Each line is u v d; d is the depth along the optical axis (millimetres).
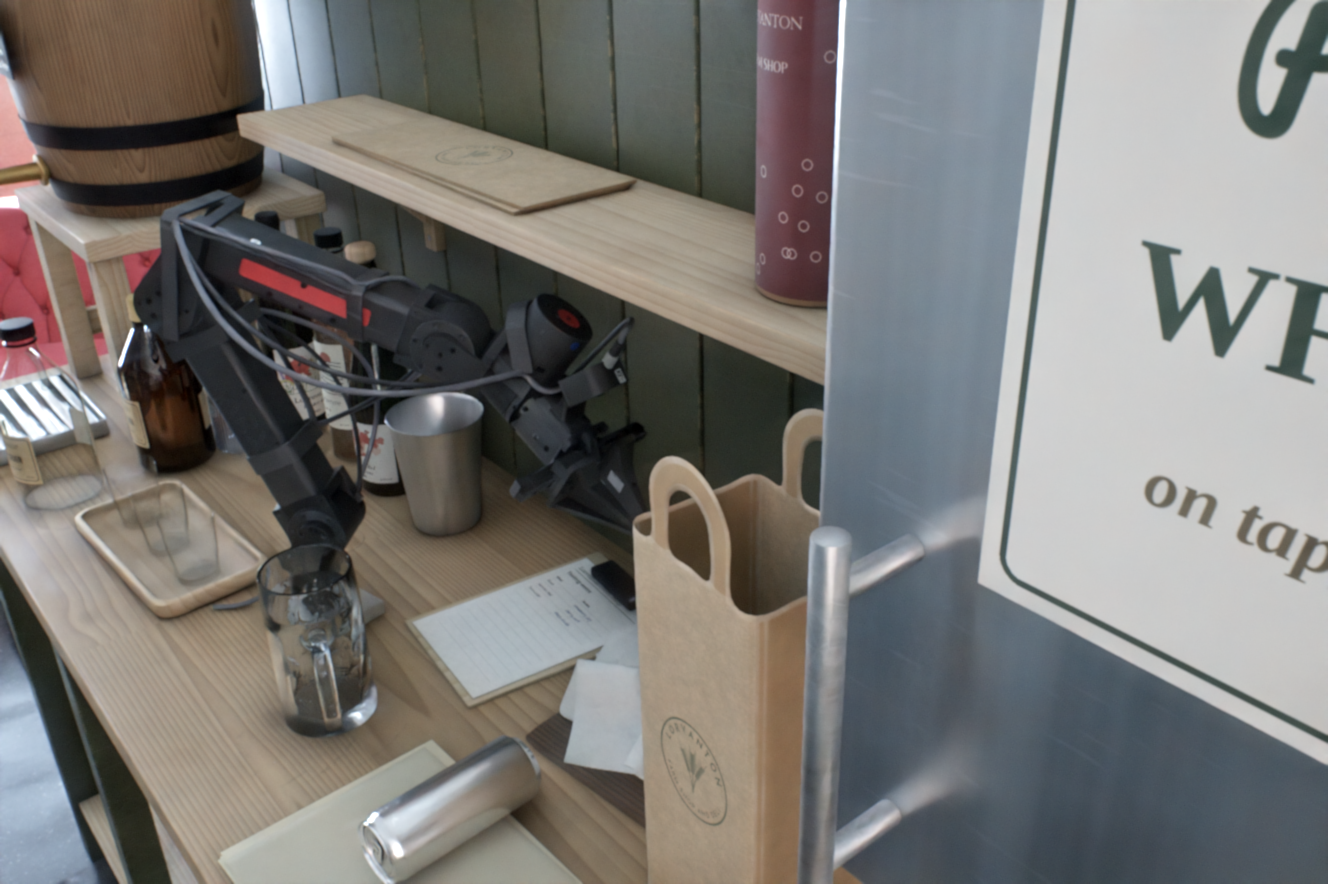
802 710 736
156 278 1064
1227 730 305
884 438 369
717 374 1142
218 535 1410
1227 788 310
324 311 1079
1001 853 386
